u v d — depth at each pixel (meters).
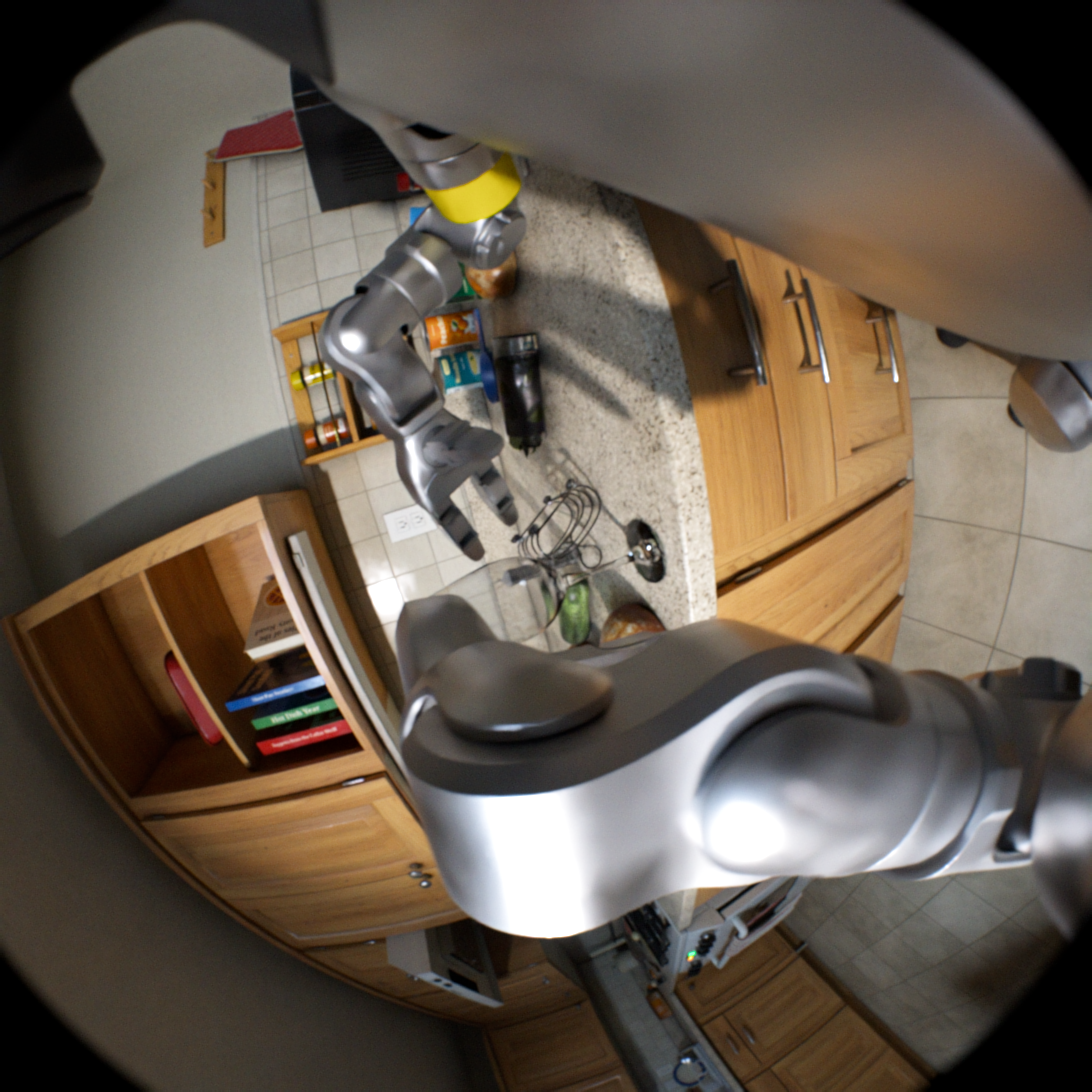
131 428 0.554
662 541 0.348
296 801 0.554
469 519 0.879
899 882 0.643
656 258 0.282
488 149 0.135
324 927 0.641
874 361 0.438
